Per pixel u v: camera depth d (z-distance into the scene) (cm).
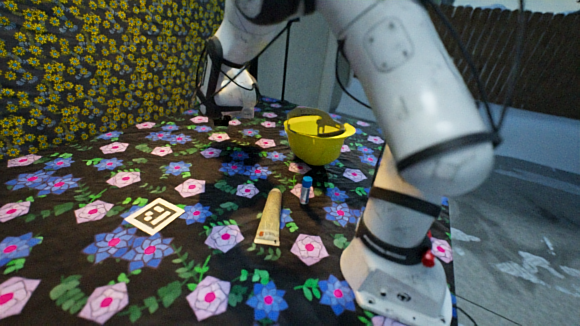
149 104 105.4
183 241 53.6
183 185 70.8
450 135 24.8
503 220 190.1
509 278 142.3
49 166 71.9
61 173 69.7
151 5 93.2
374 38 29.1
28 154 75.8
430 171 26.1
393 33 28.2
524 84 444.8
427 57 28.2
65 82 78.1
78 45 77.9
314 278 49.1
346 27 31.0
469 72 476.0
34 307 39.3
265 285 46.7
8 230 51.3
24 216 55.0
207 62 55.4
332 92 350.0
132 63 94.0
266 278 48.0
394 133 30.0
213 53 51.6
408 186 38.8
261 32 47.7
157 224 57.0
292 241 56.9
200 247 52.7
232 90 66.7
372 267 43.1
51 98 76.3
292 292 46.1
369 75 31.8
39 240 50.0
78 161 75.7
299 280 48.4
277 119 127.4
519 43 25.5
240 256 51.8
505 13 420.7
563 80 418.8
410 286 42.0
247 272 48.7
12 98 68.9
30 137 75.0
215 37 51.3
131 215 58.6
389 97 30.3
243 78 68.5
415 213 37.2
